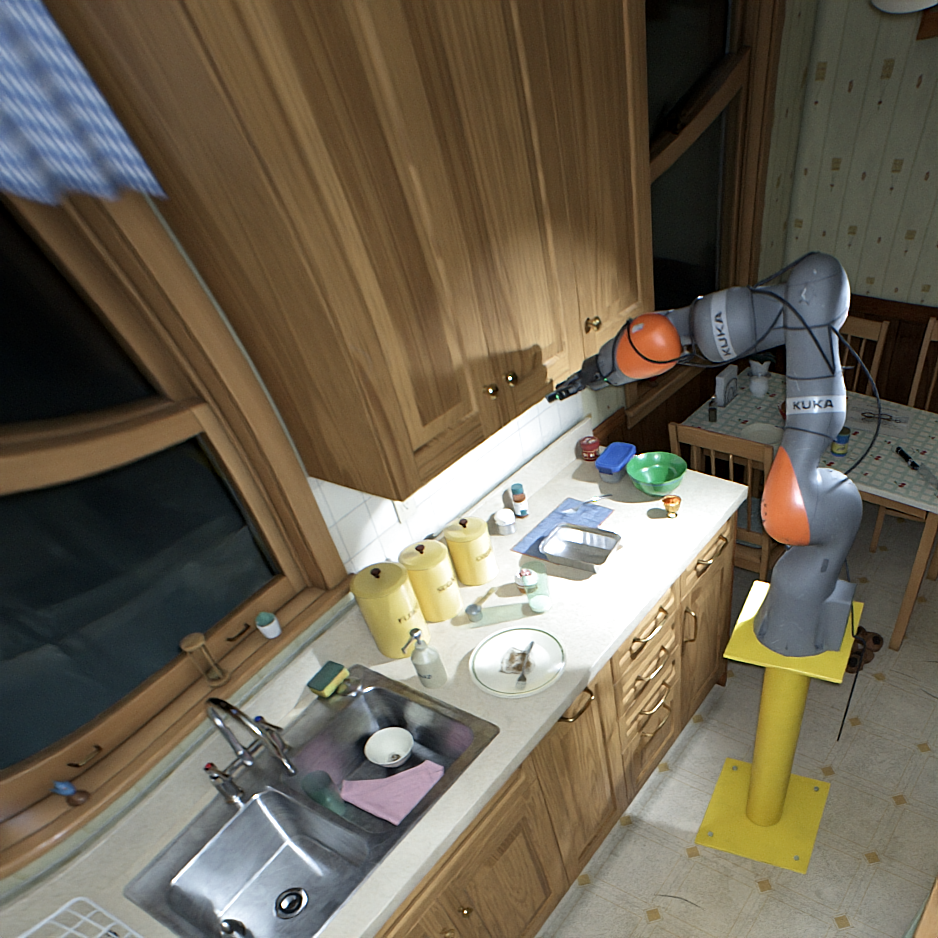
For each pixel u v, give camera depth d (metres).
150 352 1.347
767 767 2.342
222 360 1.324
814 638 1.846
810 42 2.823
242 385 1.359
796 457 1.503
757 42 2.598
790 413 1.488
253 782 1.652
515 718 1.745
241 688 1.656
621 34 1.586
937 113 2.766
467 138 1.316
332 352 1.238
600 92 1.553
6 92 1.117
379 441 1.360
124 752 1.486
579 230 1.585
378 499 1.772
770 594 1.807
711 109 2.482
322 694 1.779
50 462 1.260
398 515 1.851
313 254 1.129
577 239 1.588
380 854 1.533
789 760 2.326
